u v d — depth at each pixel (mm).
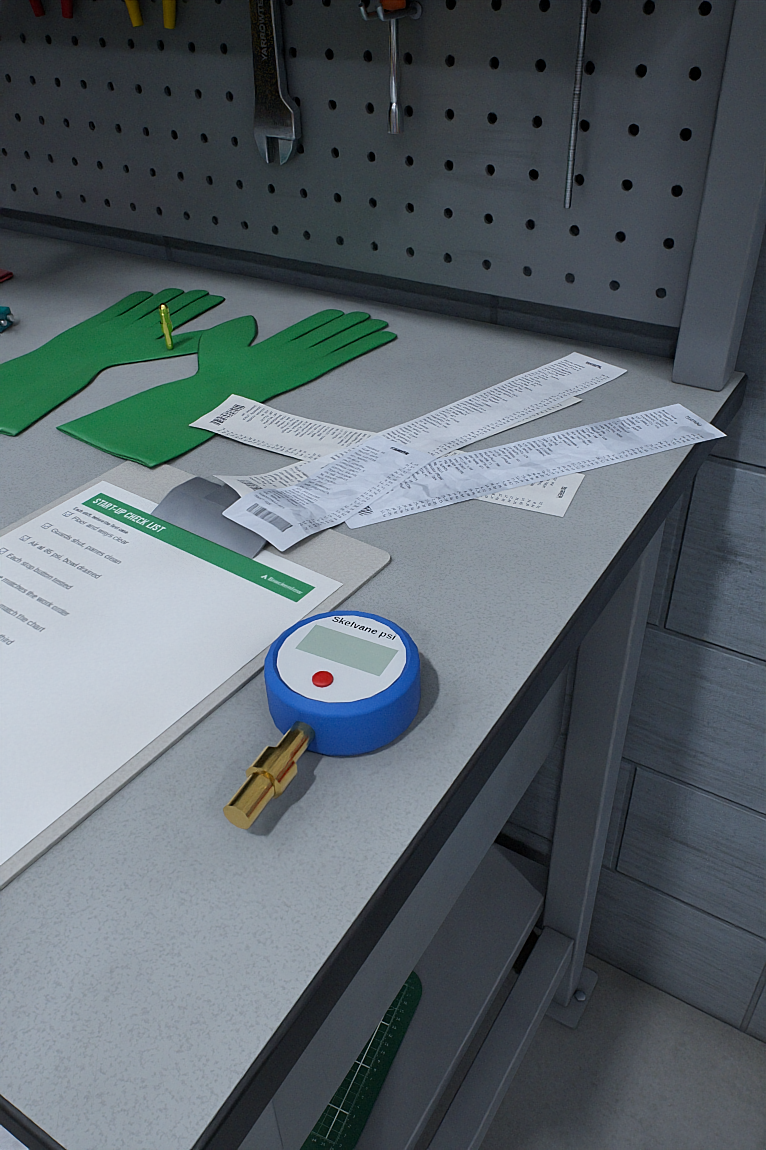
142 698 458
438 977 1052
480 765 432
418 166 769
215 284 957
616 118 665
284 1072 337
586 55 654
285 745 404
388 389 741
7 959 351
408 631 498
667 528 867
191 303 902
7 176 1050
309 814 401
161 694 460
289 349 806
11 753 432
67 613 516
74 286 967
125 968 346
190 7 807
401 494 610
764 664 888
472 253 784
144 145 917
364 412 710
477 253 781
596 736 931
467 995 1033
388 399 727
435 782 413
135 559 556
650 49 630
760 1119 1122
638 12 622
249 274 982
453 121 732
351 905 365
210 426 689
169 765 427
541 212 732
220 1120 304
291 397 736
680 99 636
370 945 376
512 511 590
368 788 412
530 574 536
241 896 370
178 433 685
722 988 1181
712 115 631
